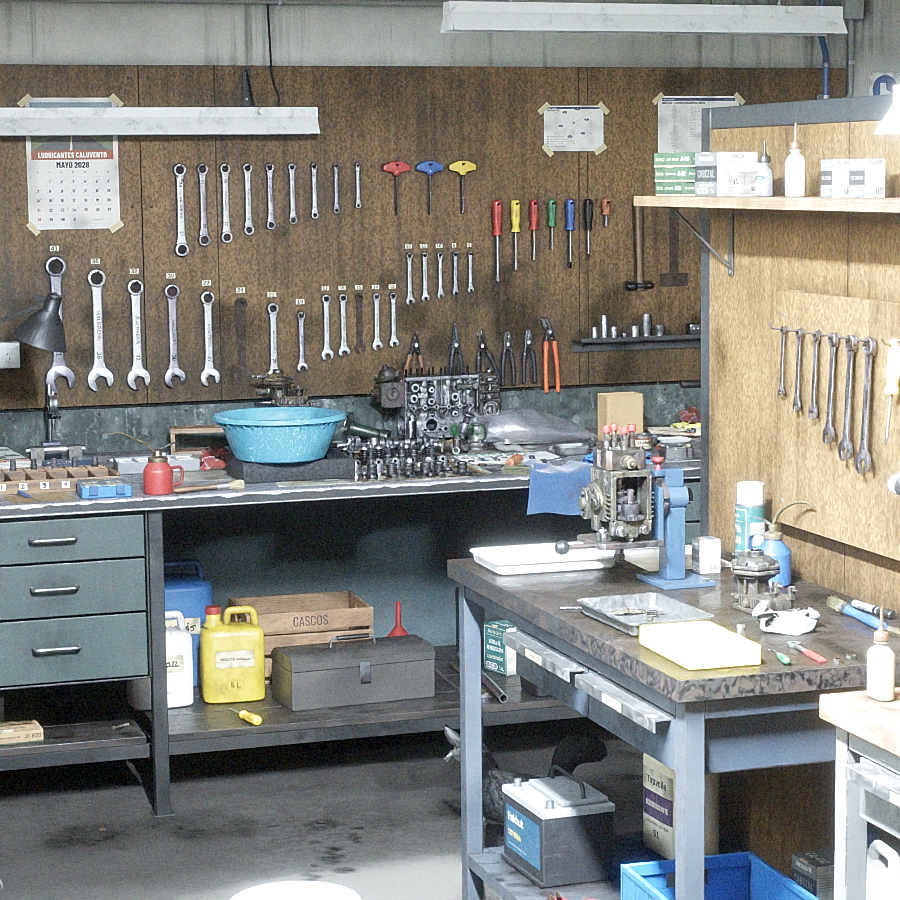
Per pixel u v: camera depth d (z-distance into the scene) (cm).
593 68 726.9
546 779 502.3
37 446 669.0
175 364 693.3
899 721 343.8
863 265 443.3
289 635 680.2
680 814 388.9
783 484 473.7
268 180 696.2
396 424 721.9
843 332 444.7
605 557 488.5
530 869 489.4
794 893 422.3
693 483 648.4
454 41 714.7
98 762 667.4
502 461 656.7
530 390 735.2
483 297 724.3
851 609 432.4
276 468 619.9
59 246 679.7
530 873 489.6
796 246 470.7
